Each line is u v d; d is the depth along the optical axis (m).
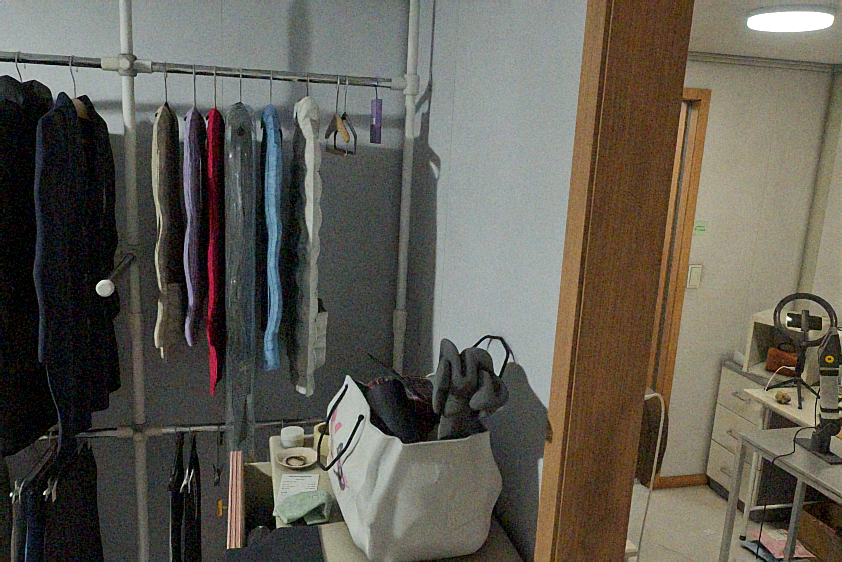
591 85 1.021
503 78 1.396
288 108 2.130
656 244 1.077
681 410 3.761
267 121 1.731
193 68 1.746
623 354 1.106
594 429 1.123
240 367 1.725
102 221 1.877
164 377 2.216
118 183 2.061
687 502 3.696
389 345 2.374
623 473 1.155
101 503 2.255
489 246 1.476
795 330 3.354
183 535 1.795
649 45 1.004
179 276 1.819
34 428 1.713
